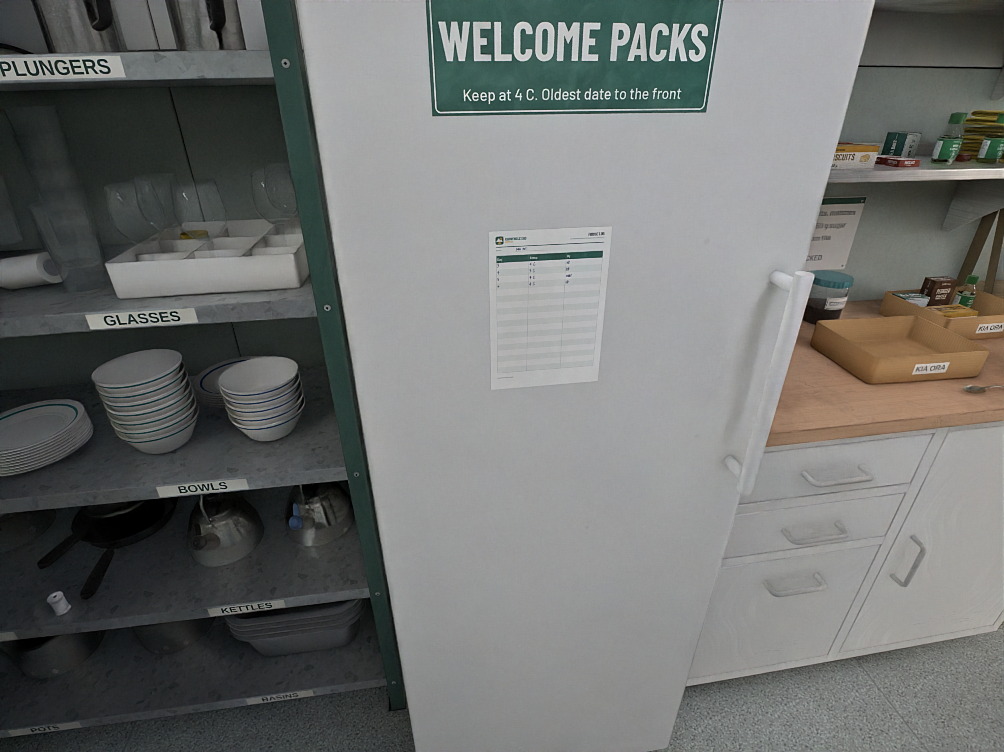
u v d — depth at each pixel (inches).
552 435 29.37
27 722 47.92
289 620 50.18
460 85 20.51
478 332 25.70
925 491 43.62
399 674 51.48
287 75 26.71
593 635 38.80
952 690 55.00
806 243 26.04
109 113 40.88
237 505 48.34
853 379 43.47
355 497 40.24
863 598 49.87
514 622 36.70
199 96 41.28
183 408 39.45
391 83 20.14
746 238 25.43
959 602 53.05
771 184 24.32
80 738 51.75
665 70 21.33
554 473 30.72
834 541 44.93
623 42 20.62
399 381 26.33
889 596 50.43
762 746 50.68
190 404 40.69
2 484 37.44
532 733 44.14
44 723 47.86
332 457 40.00
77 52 27.15
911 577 46.60
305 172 28.99
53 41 26.90
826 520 43.41
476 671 38.77
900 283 59.64
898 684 55.73
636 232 24.46
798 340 50.36
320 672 52.28
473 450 29.05
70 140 41.33
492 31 19.80
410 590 33.60
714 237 25.16
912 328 49.50
